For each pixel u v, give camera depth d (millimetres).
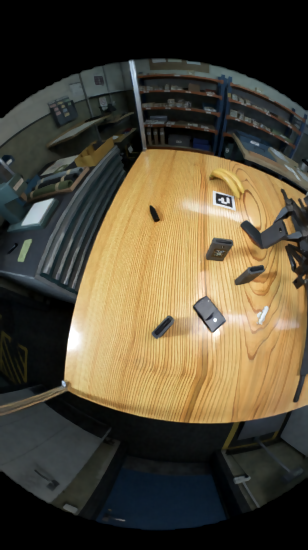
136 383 421
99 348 450
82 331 464
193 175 607
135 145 2175
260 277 475
